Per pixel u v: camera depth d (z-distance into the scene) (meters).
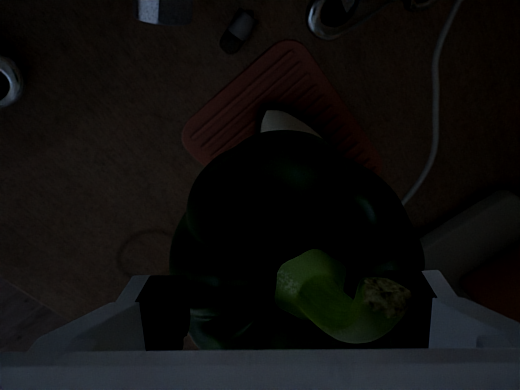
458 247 0.490
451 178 0.475
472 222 0.475
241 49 0.337
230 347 0.139
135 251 0.401
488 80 0.423
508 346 0.092
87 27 0.298
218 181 0.138
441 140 0.444
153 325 0.119
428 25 0.374
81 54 0.305
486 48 0.404
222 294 0.133
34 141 0.325
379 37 0.366
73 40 0.299
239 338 0.138
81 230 0.374
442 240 0.476
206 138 0.362
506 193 0.479
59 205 0.357
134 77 0.324
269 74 0.348
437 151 0.450
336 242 0.143
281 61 0.346
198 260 0.138
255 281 0.139
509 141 0.473
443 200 0.489
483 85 0.424
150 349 0.121
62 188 0.350
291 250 0.143
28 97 0.309
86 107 0.324
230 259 0.140
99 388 0.074
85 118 0.328
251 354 0.082
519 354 0.079
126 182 0.364
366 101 0.394
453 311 0.108
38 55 0.298
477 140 0.458
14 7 0.280
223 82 0.346
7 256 0.366
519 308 0.468
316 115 0.382
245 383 0.074
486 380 0.072
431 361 0.077
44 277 0.386
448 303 0.110
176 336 0.121
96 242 0.384
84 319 0.109
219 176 0.140
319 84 0.368
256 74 0.347
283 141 0.142
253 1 0.322
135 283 0.126
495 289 0.492
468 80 0.416
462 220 0.478
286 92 0.361
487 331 0.100
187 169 0.375
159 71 0.327
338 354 0.081
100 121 0.333
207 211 0.134
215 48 0.331
